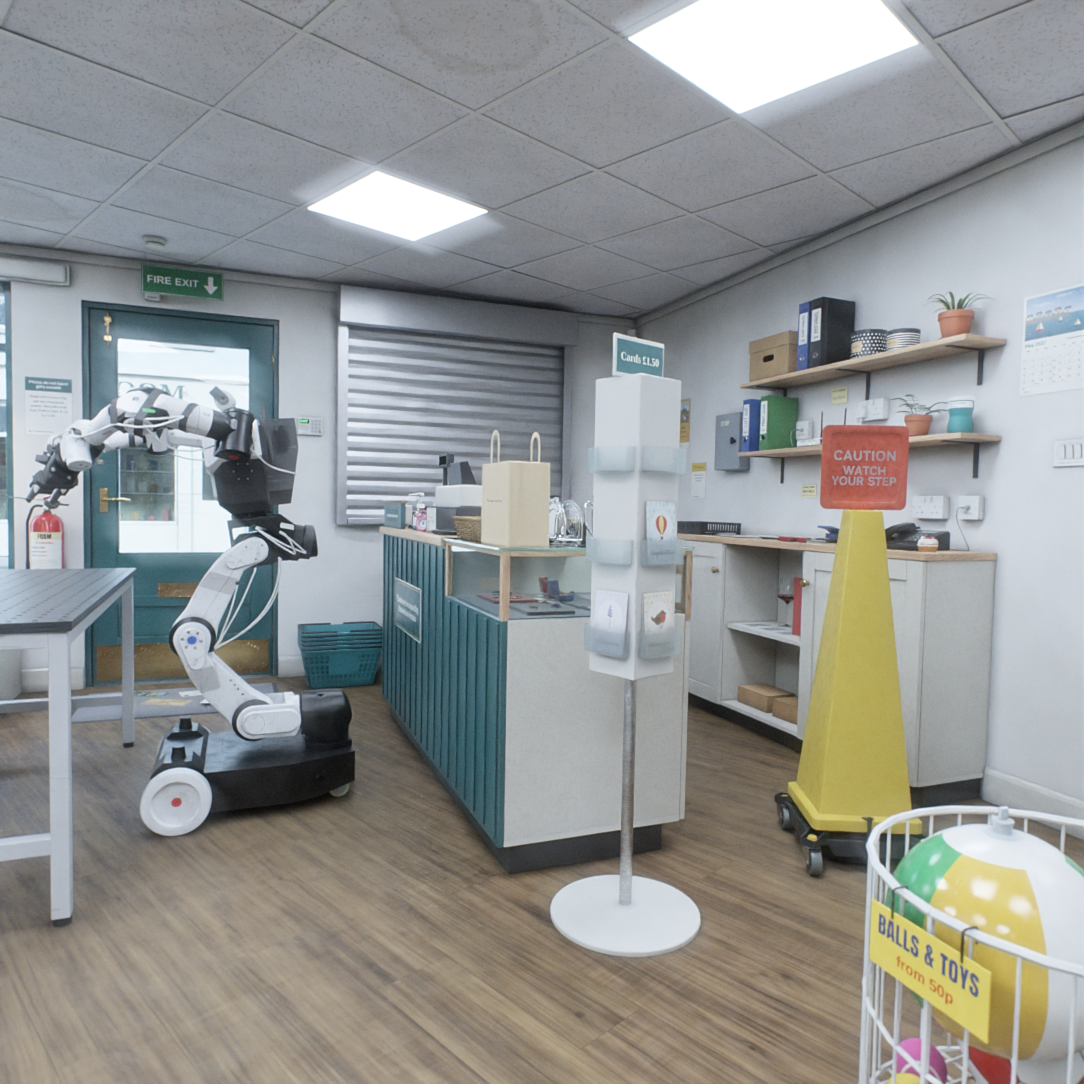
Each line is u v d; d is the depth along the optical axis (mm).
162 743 2722
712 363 4487
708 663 3919
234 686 2663
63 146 2872
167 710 3804
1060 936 788
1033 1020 783
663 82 2361
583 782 2249
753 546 3858
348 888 2103
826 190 3131
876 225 3344
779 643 3923
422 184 3145
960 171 2924
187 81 2406
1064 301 2586
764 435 3739
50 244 3998
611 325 5277
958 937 819
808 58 2214
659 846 2379
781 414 3753
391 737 3461
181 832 2407
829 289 3607
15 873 2149
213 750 2703
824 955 1831
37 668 4143
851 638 2305
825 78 2315
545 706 2192
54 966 1728
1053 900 807
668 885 2130
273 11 2057
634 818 2318
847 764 2288
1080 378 2537
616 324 5277
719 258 4002
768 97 2428
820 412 3662
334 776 2682
